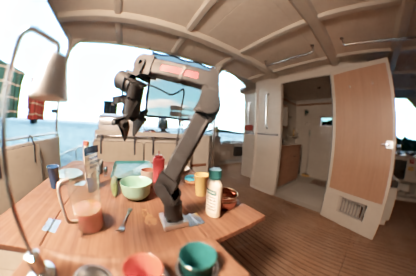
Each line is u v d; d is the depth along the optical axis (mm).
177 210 383
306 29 1023
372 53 771
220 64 2113
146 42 1506
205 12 1030
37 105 556
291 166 2833
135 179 578
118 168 830
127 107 400
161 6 944
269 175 2445
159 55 1754
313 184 2728
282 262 863
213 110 353
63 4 427
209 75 352
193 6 979
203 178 606
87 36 1064
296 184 2815
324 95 2804
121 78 374
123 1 773
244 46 1585
